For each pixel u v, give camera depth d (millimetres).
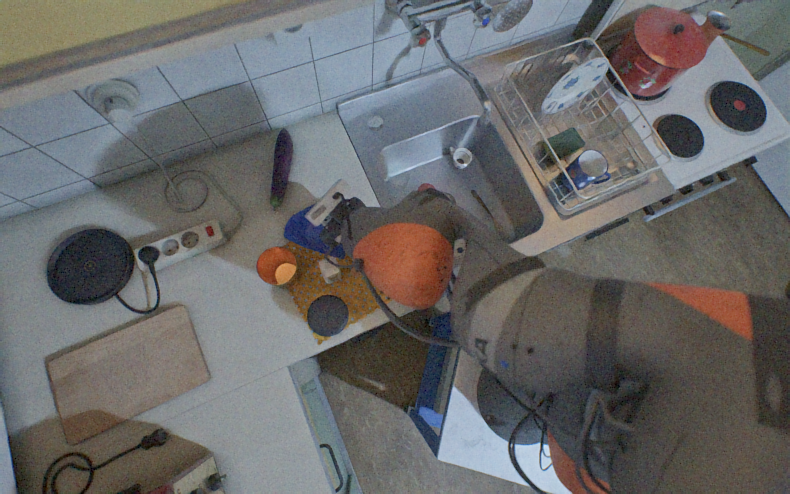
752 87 1204
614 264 1899
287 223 941
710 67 1214
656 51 1024
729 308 292
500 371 381
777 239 2004
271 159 1002
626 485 293
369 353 1699
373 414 1631
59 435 796
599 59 937
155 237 924
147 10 340
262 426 828
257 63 799
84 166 861
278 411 838
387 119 1060
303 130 1032
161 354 836
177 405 827
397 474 1575
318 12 391
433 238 499
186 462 799
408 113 1070
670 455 262
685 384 282
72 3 310
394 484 1565
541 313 349
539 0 995
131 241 917
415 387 1673
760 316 280
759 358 261
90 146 815
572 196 1024
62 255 881
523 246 986
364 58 920
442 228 519
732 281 1920
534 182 1039
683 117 1136
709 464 243
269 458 812
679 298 312
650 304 317
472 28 986
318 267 931
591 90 1052
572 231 1007
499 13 882
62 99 689
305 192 983
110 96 699
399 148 1070
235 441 816
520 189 1073
